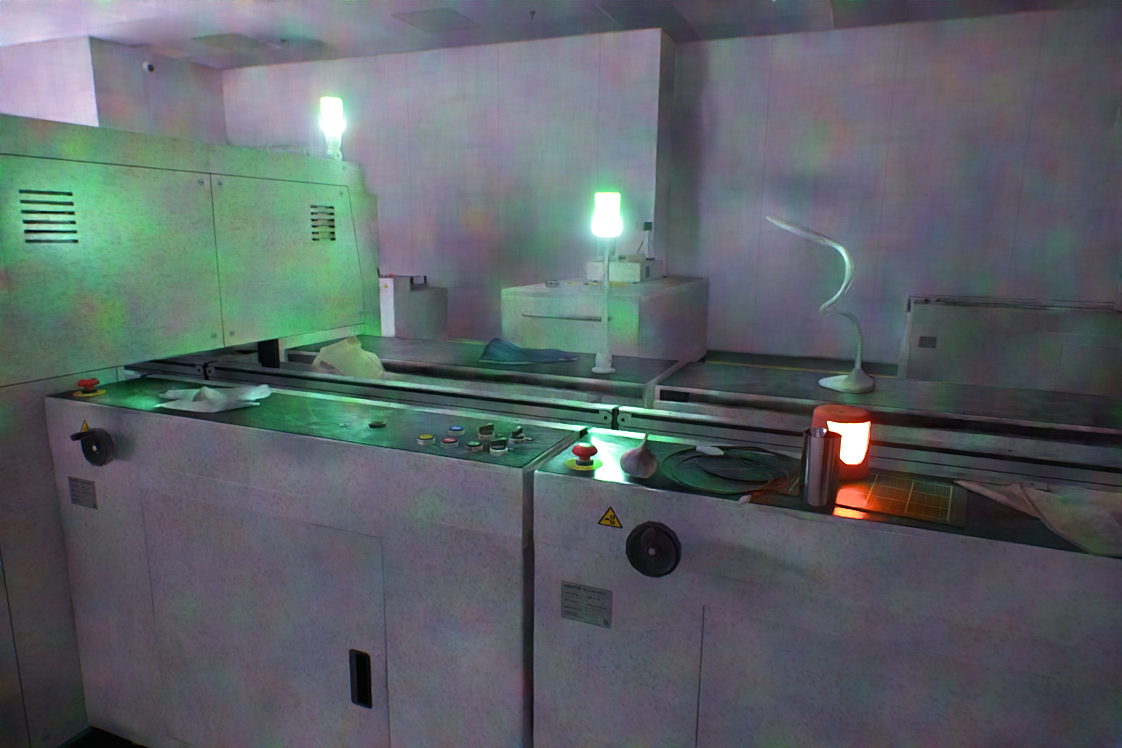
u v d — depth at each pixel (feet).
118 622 5.150
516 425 4.421
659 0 19.947
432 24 22.602
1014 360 12.268
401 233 27.651
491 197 25.920
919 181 22.369
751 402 6.531
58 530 5.234
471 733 4.069
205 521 4.605
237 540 4.523
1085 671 2.810
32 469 5.028
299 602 4.410
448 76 25.716
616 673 3.632
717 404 6.636
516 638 3.831
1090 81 20.304
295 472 4.229
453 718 4.101
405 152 26.946
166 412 4.611
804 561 3.160
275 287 6.965
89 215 5.240
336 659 4.376
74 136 5.093
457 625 3.969
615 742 3.708
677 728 3.554
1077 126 20.601
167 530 4.764
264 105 29.054
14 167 4.754
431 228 27.103
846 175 23.127
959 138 21.758
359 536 4.127
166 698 5.094
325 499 4.176
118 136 5.389
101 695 5.393
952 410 4.957
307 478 4.201
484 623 3.895
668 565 3.293
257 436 4.295
